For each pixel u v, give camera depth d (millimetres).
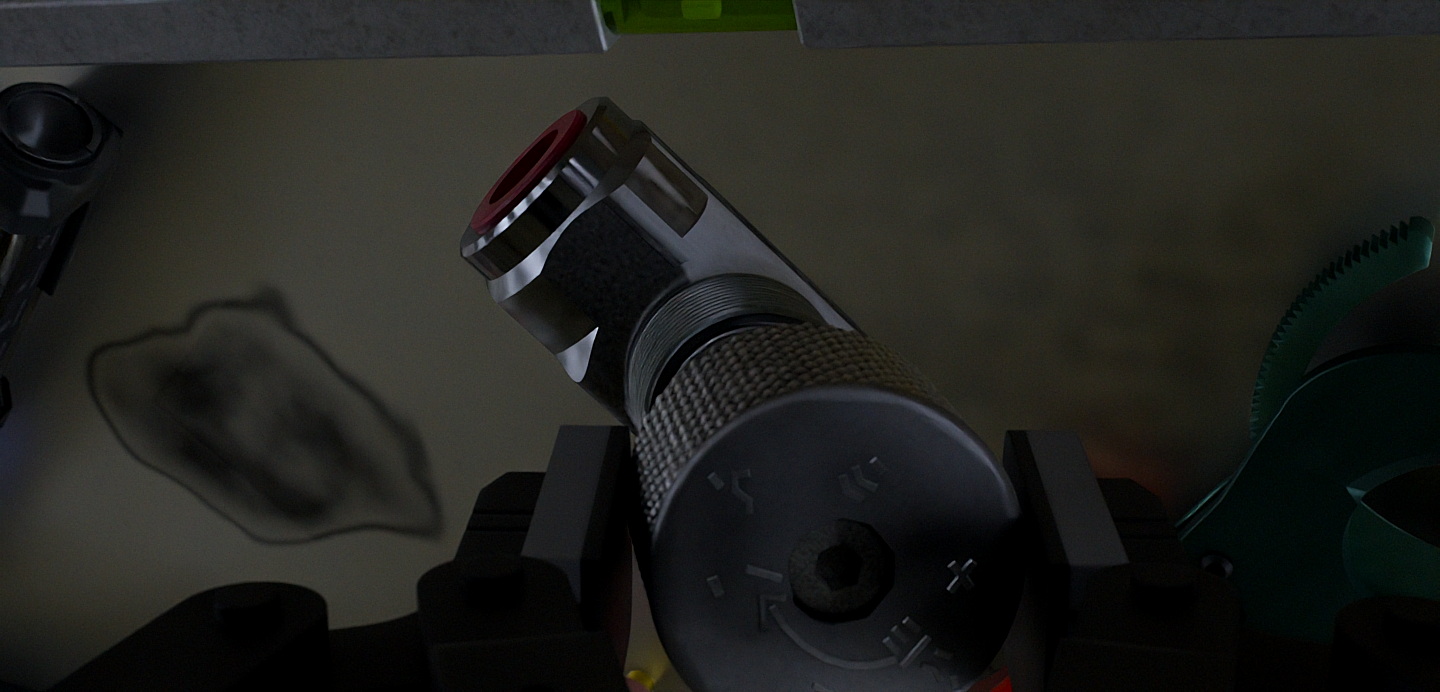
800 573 184
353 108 682
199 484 814
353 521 792
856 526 184
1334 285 563
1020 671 194
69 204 693
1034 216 608
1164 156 582
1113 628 159
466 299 709
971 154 604
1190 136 575
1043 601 178
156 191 737
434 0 583
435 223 696
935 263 629
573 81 643
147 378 792
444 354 727
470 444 746
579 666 142
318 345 748
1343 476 584
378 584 806
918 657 186
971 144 603
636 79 634
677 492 180
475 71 655
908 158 613
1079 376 632
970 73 590
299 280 734
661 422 196
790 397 179
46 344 803
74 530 860
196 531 830
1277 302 593
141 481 826
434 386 737
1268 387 586
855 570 186
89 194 707
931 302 638
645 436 200
